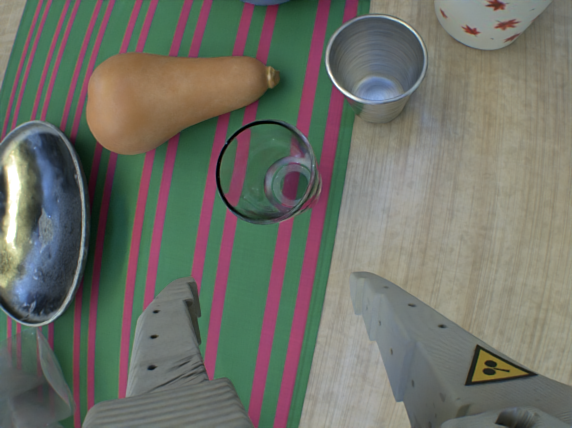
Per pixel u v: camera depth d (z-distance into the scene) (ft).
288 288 0.716
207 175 0.776
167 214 0.801
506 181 0.612
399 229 0.665
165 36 0.832
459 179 0.637
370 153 0.685
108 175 0.857
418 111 0.662
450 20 0.580
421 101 0.661
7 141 0.876
